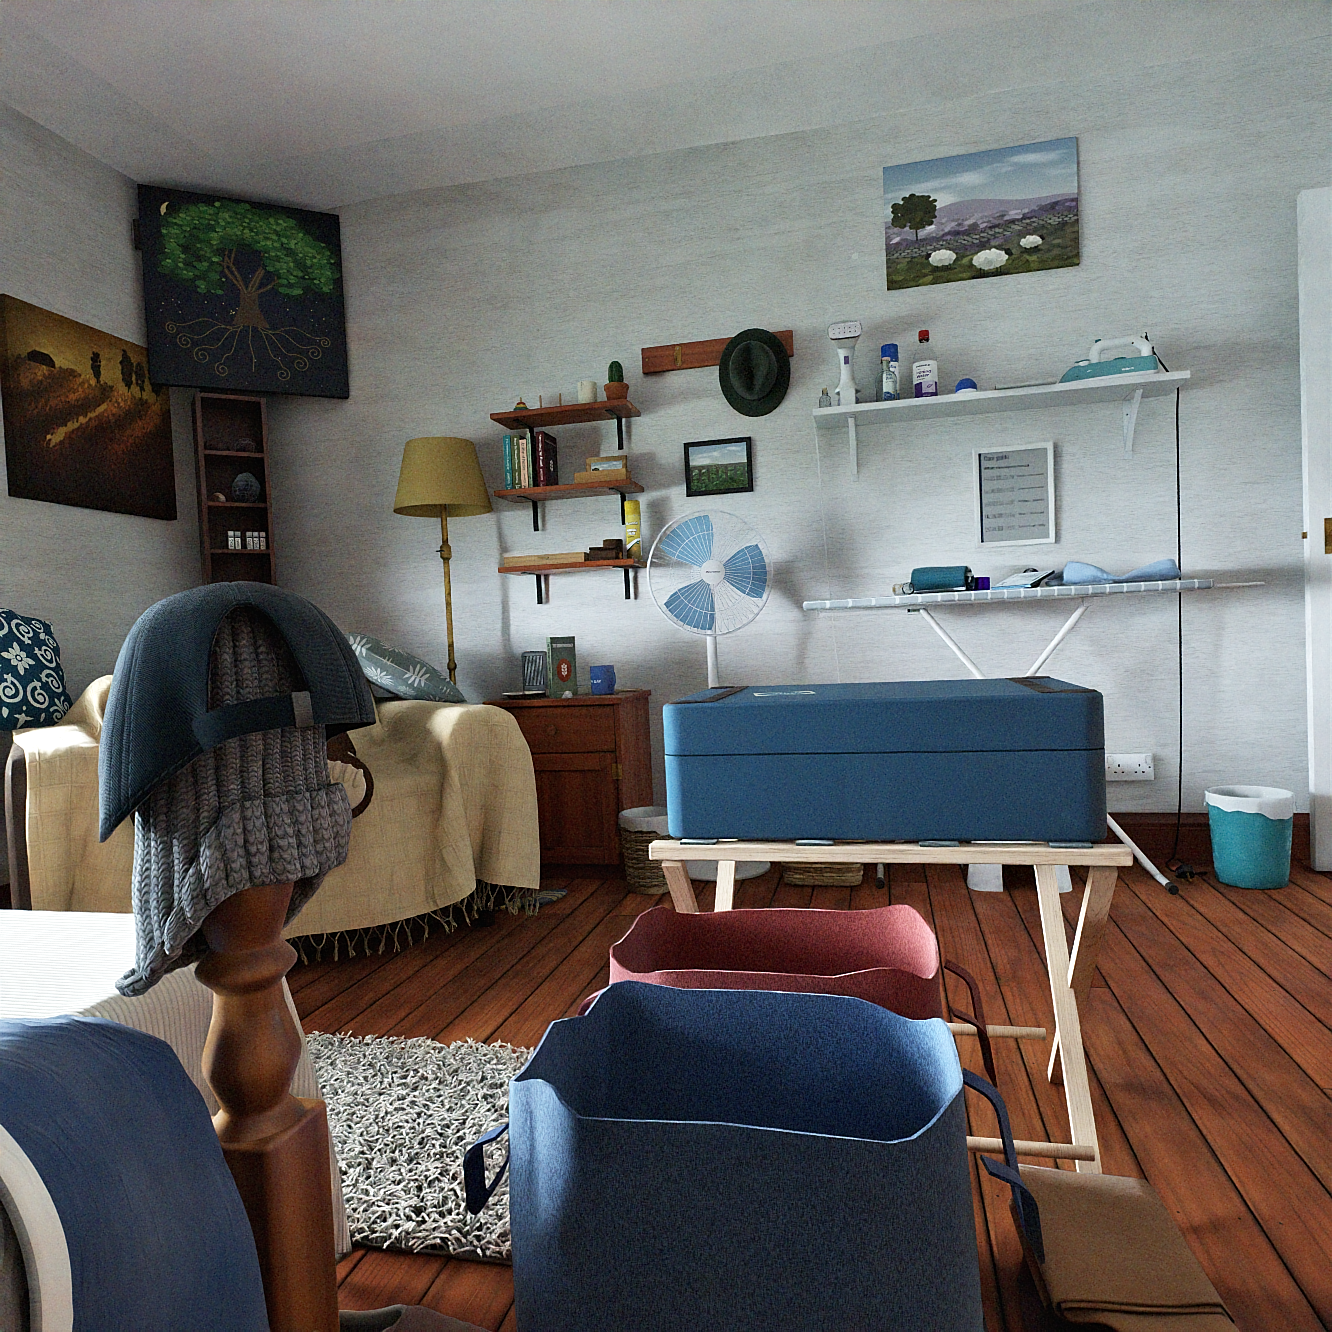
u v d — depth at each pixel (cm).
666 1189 67.5
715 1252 66.4
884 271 307.3
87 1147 48.5
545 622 341.1
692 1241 66.9
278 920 63.8
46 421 283.9
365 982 216.3
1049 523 298.0
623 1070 93.1
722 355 316.3
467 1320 106.1
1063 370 295.8
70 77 270.9
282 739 60.9
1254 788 272.0
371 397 353.7
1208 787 291.3
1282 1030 170.0
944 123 300.9
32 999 88.9
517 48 267.2
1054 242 292.9
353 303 353.7
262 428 337.2
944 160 299.4
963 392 287.2
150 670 56.1
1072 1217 103.1
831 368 312.8
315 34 257.2
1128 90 287.8
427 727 252.8
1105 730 297.7
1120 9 262.0
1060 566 298.6
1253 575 285.7
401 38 260.5
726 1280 66.0
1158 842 293.9
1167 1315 89.8
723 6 253.3
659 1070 92.2
